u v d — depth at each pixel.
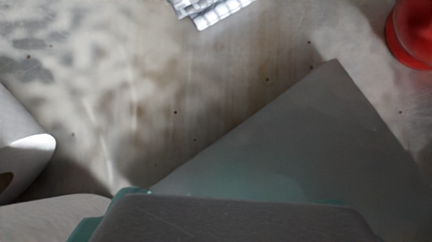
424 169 0.383
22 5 0.414
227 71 0.400
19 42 0.410
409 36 0.337
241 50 0.401
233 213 0.051
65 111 0.402
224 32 0.404
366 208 0.362
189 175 0.370
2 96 0.329
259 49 0.401
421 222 0.359
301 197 0.365
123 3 0.410
